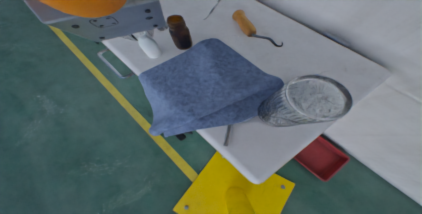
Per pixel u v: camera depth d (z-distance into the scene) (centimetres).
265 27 40.8
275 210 71.2
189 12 43.5
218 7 44.3
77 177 78.5
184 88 32.9
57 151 83.9
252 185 75.4
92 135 87.4
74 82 102.1
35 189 76.5
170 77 34.1
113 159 82.0
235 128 29.6
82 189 76.3
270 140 28.6
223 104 29.3
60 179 78.2
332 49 37.5
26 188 76.7
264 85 30.9
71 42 116.7
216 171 78.1
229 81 32.7
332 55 36.8
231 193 68.4
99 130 88.6
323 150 82.8
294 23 41.4
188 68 35.0
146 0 13.1
